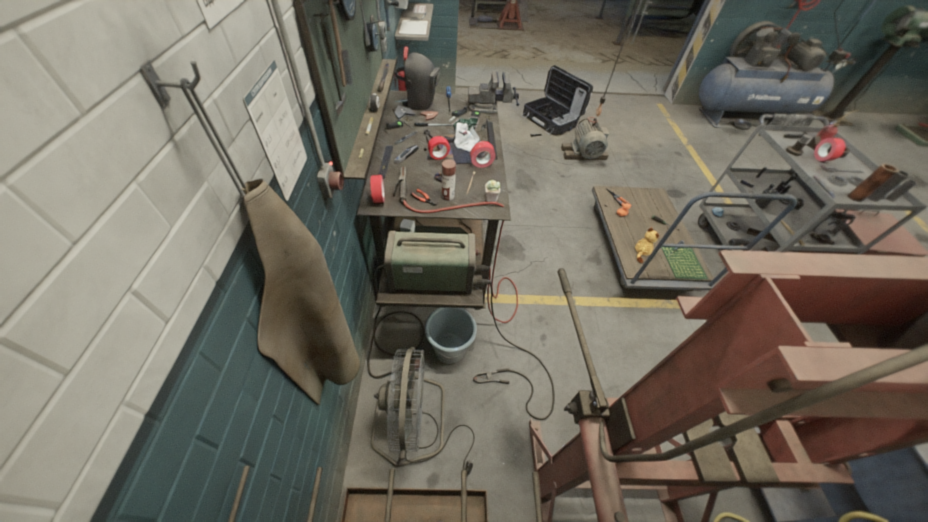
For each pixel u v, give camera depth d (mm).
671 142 3798
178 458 645
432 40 3827
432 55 3942
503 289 2520
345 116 1487
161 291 592
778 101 3769
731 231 2756
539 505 763
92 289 476
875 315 637
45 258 419
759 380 543
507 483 1781
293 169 1068
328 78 1269
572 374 2148
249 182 821
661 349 2274
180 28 616
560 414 1999
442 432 1901
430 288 1768
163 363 603
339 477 1679
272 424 995
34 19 403
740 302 589
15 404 395
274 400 1005
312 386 1279
